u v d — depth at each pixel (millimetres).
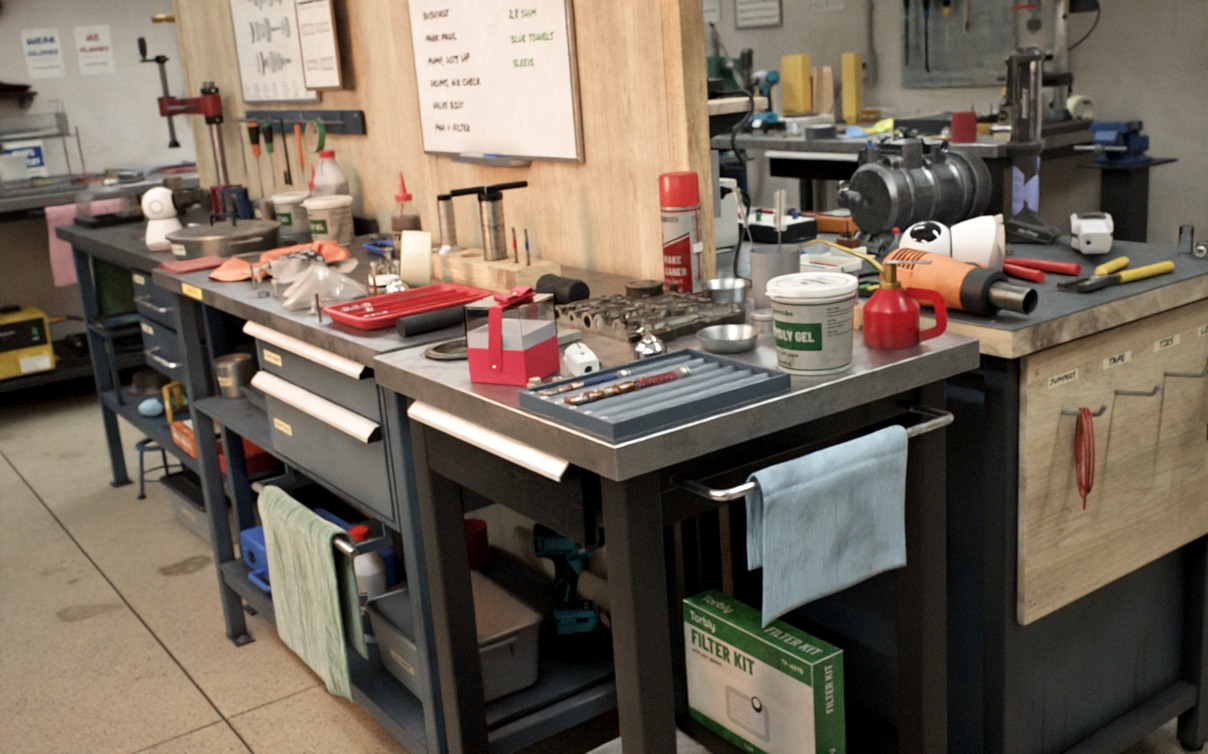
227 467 2982
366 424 1922
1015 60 2158
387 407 1870
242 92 3612
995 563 1774
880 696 2097
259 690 2670
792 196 5877
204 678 2743
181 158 5864
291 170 3464
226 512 2851
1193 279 1865
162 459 4345
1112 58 4399
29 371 4944
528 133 2381
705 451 1357
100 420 4911
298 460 2249
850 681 2152
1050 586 1808
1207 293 1895
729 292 1892
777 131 4877
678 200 1942
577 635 2286
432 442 1696
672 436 1326
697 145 2027
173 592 3214
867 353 1569
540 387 1455
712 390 1406
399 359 1729
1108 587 1994
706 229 2068
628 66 2104
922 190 2196
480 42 2457
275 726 2519
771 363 1557
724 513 2200
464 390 1544
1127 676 2074
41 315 4936
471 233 2680
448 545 1789
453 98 2594
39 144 5368
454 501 1782
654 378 1448
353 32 2955
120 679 2768
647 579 1379
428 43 2633
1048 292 1829
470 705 1858
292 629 2238
